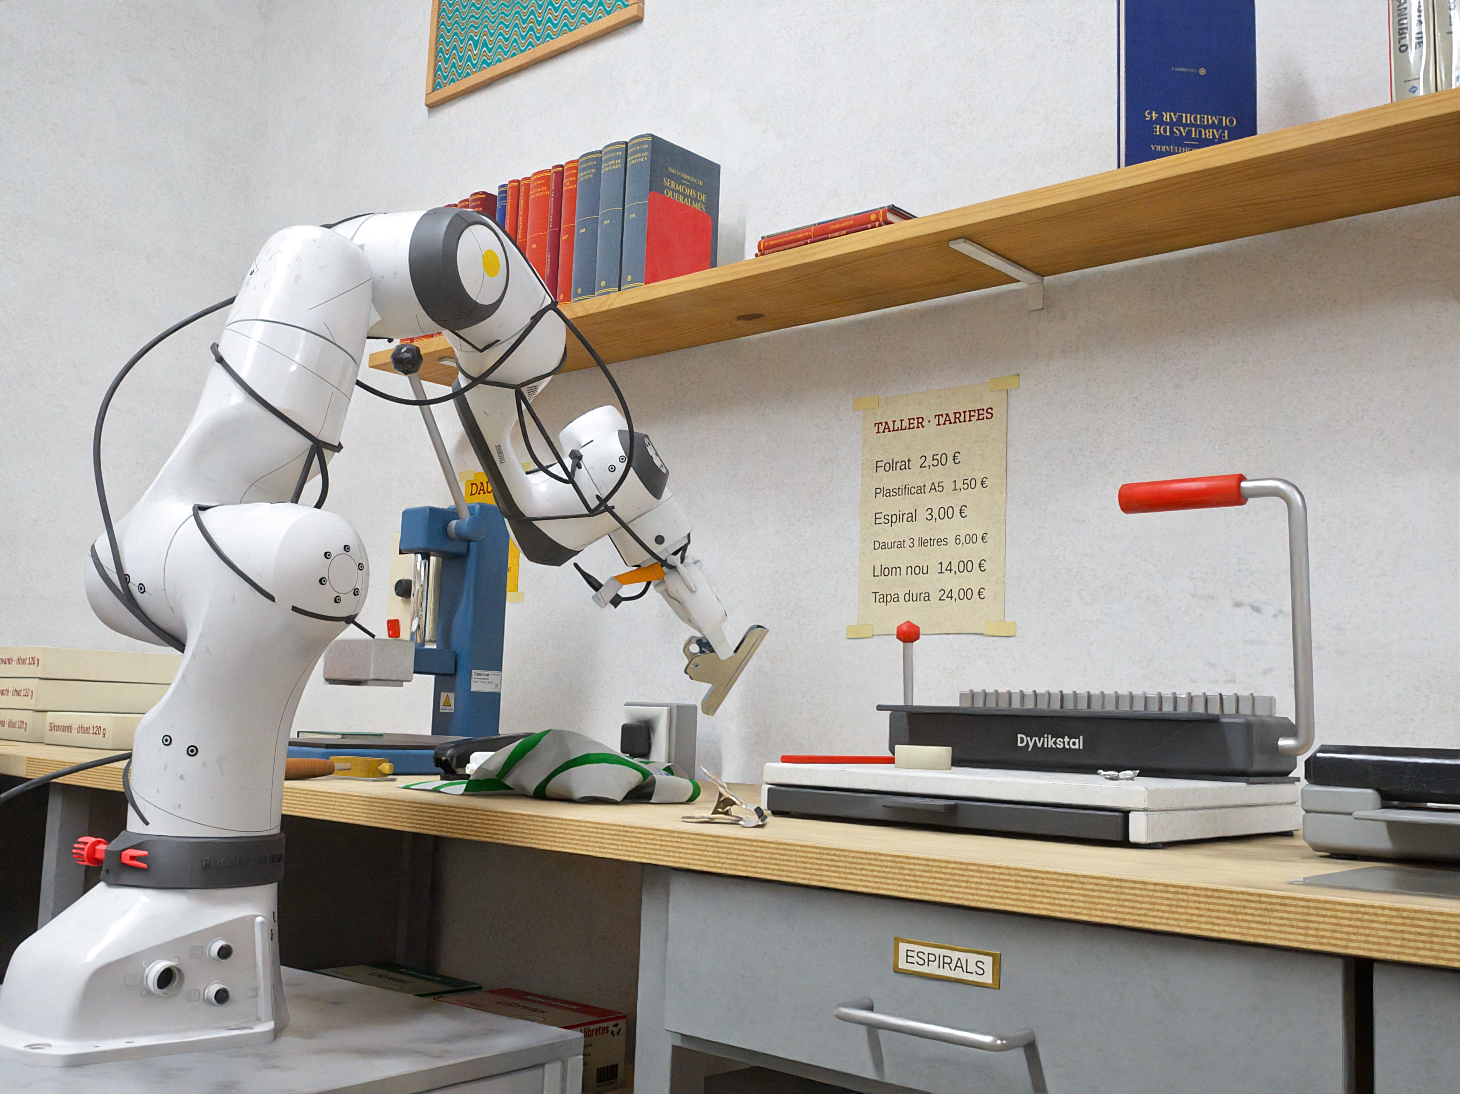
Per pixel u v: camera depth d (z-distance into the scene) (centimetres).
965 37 178.0
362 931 217.6
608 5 223.6
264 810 106.0
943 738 133.9
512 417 144.2
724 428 197.9
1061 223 147.1
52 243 266.2
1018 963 87.4
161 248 282.2
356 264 116.8
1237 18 144.1
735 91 204.2
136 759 104.8
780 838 99.8
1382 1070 72.8
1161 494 125.0
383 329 125.1
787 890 100.1
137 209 278.9
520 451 227.1
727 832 103.2
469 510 193.7
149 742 103.9
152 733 103.9
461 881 224.5
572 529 154.9
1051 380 164.2
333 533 103.8
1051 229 149.0
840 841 98.7
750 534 192.4
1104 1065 82.9
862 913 95.6
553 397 223.2
